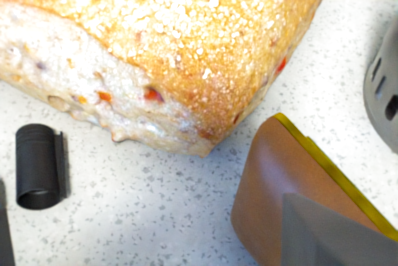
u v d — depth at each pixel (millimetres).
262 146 234
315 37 369
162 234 286
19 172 278
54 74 276
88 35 263
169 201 296
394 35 303
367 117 338
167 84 262
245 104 280
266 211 236
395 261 51
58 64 272
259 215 242
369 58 364
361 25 379
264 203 235
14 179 294
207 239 287
